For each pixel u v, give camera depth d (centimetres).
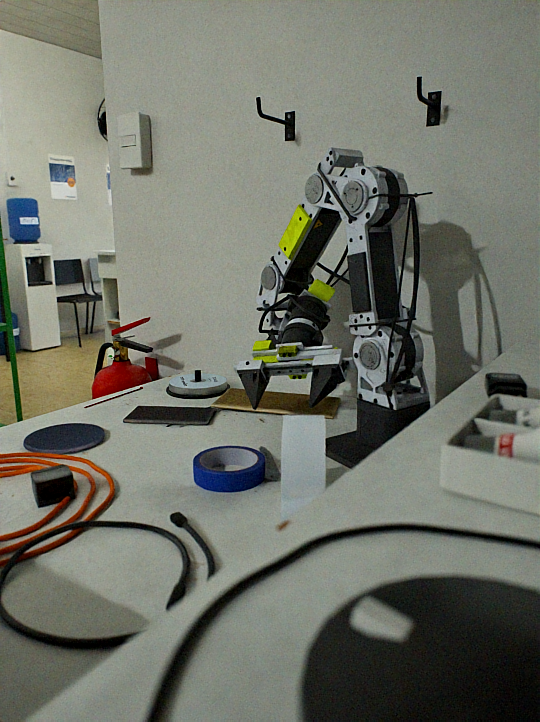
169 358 139.5
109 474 77.8
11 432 94.0
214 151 119.9
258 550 32.6
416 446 47.9
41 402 371.5
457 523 35.5
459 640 21.4
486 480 37.5
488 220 91.9
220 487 72.1
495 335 94.7
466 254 94.9
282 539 33.7
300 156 108.7
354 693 20.2
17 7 449.1
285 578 30.0
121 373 130.9
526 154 87.0
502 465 36.7
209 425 96.8
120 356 133.1
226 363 129.3
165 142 127.0
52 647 45.8
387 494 39.3
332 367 85.3
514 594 25.6
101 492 72.5
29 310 513.6
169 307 136.1
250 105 112.8
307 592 28.8
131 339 146.0
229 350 128.1
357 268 82.1
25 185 534.6
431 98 93.1
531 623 22.7
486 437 41.0
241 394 110.5
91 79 579.0
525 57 84.7
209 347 131.3
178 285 133.1
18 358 497.4
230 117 116.0
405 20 93.2
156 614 49.6
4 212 521.1
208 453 78.7
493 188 90.6
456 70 90.3
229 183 119.3
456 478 38.7
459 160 92.7
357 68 99.3
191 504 69.2
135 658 24.5
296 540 33.6
